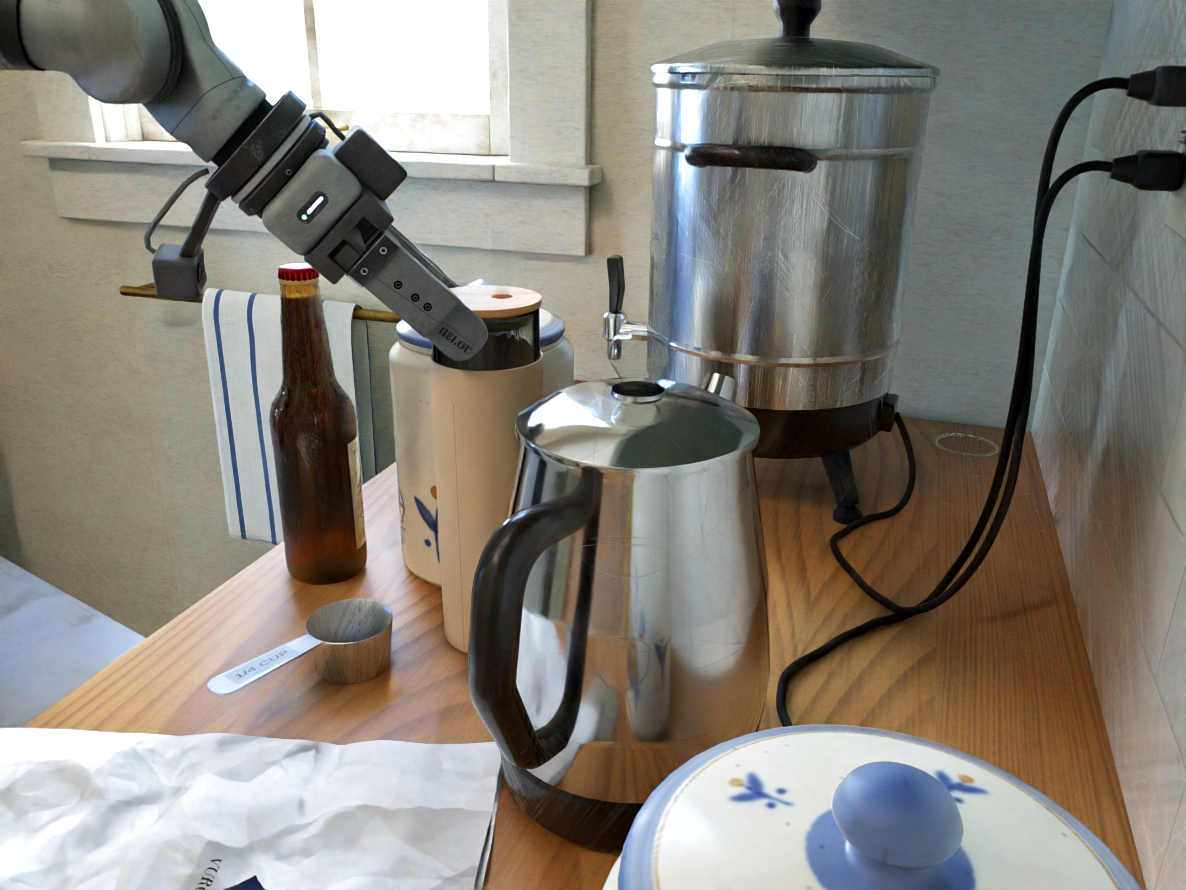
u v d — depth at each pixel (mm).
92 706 588
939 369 1096
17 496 1652
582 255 1165
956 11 969
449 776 528
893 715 591
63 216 1391
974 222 1031
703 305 781
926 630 682
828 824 227
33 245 1449
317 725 574
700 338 792
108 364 1484
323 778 527
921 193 1038
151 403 1484
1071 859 224
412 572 737
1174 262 568
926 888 209
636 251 1159
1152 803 474
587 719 444
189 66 480
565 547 431
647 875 220
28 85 1352
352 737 564
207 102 483
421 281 526
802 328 761
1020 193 1008
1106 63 898
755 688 472
